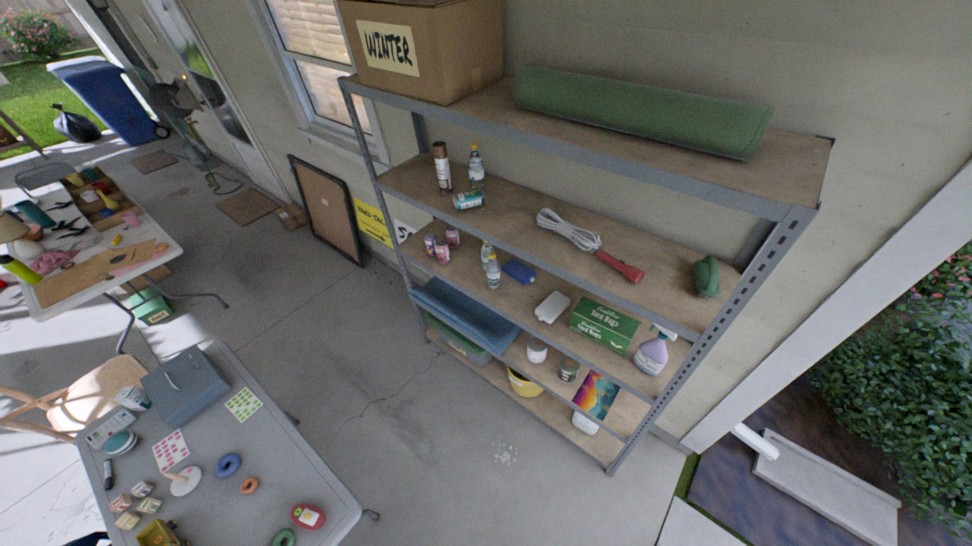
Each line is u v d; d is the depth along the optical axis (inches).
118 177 180.91
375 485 75.52
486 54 42.62
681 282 42.01
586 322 54.16
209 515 48.10
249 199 159.41
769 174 27.64
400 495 73.99
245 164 160.82
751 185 26.64
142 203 161.76
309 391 91.71
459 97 41.97
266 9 78.32
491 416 85.08
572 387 67.98
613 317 54.09
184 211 155.49
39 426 62.73
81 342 106.18
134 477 51.93
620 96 31.85
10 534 71.91
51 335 108.59
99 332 108.65
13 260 79.26
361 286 118.09
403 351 99.22
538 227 50.70
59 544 70.36
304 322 108.12
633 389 50.31
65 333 108.92
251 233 141.85
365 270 123.59
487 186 59.22
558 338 56.59
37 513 74.39
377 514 70.60
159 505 49.09
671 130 30.22
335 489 49.72
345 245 125.80
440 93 40.14
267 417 57.59
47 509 74.85
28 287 82.22
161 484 51.11
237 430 56.27
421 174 63.03
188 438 55.68
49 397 72.42
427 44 37.12
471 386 90.83
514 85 37.45
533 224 51.25
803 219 24.72
